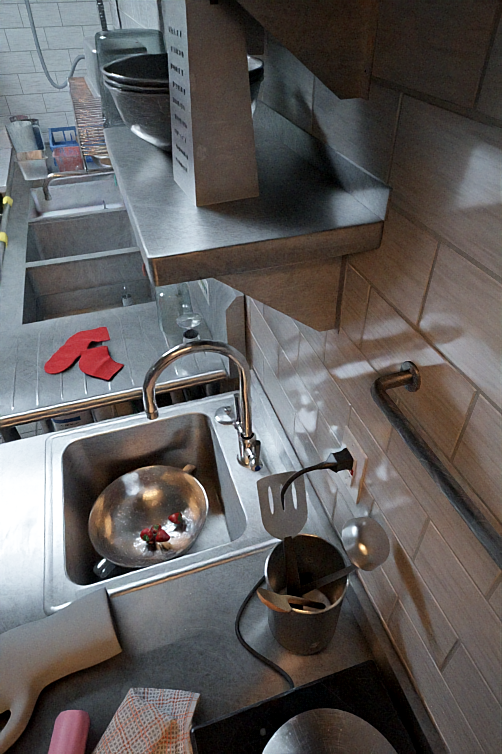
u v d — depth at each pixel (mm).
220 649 821
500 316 399
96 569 1067
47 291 1933
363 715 693
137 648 825
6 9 2634
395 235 518
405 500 626
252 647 823
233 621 855
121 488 1262
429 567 604
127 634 842
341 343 711
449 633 593
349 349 689
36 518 1020
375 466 690
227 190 570
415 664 708
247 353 1316
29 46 2754
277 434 1106
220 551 952
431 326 492
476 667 554
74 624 802
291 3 453
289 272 635
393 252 529
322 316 700
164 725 708
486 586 499
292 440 1074
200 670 798
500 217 378
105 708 762
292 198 581
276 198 582
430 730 684
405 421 484
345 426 754
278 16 456
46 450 1155
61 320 1577
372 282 586
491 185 379
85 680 791
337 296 684
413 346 531
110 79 651
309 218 536
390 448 634
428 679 677
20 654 772
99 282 1975
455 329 457
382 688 718
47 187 1914
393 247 527
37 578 921
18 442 1181
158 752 697
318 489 969
